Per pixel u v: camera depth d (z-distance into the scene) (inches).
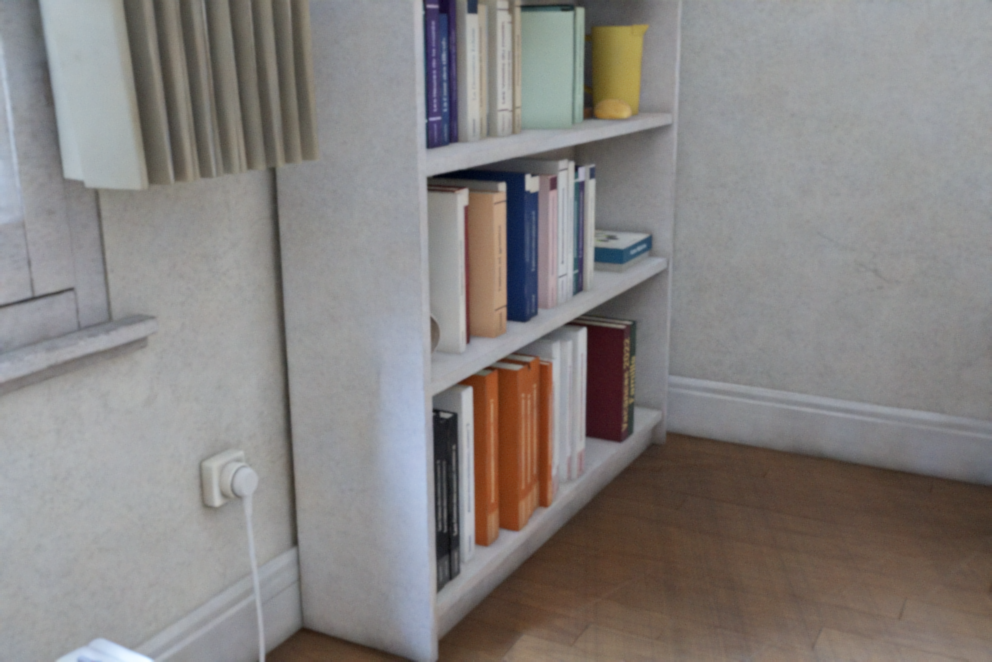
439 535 62.44
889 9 81.38
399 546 60.50
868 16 82.17
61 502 49.04
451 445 62.47
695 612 67.02
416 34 52.54
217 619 58.79
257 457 60.90
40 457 47.72
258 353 59.91
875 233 85.66
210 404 56.97
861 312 87.62
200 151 44.84
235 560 60.28
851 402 89.48
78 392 49.15
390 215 55.54
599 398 86.12
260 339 59.92
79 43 40.81
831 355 89.59
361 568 62.23
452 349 63.39
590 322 85.85
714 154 90.19
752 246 90.53
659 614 66.81
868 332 87.74
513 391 68.44
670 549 75.22
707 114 89.68
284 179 58.19
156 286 52.59
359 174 55.84
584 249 77.92
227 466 57.04
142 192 51.10
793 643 63.57
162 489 54.59
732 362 93.77
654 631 64.91
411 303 56.22
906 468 88.31
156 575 54.94
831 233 87.25
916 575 71.47
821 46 84.25
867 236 86.00
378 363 58.16
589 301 76.23
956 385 85.52
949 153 81.79
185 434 55.58
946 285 84.11
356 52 54.18
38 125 45.47
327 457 61.45
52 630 49.47
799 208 87.97
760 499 83.21
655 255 90.55
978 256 82.54
